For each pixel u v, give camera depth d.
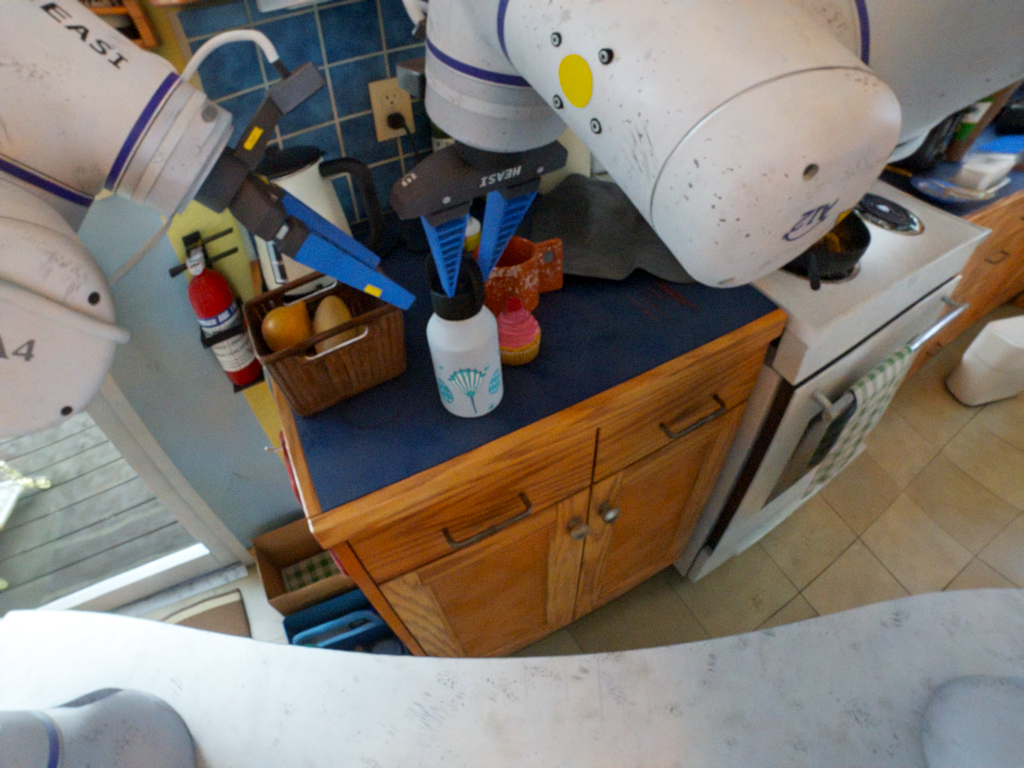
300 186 0.651
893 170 1.090
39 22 0.224
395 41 0.756
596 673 0.402
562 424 0.587
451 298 0.493
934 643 0.370
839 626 0.396
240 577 1.399
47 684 0.390
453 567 0.716
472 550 0.709
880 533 1.342
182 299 0.866
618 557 1.049
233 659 0.411
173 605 1.315
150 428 0.987
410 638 0.820
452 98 0.267
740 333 0.674
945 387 1.738
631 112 0.149
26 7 0.222
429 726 0.374
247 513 1.293
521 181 0.380
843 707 0.345
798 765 0.320
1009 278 1.703
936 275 0.872
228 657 0.412
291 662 0.414
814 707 0.349
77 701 0.337
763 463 0.880
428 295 0.769
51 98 0.233
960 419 1.614
